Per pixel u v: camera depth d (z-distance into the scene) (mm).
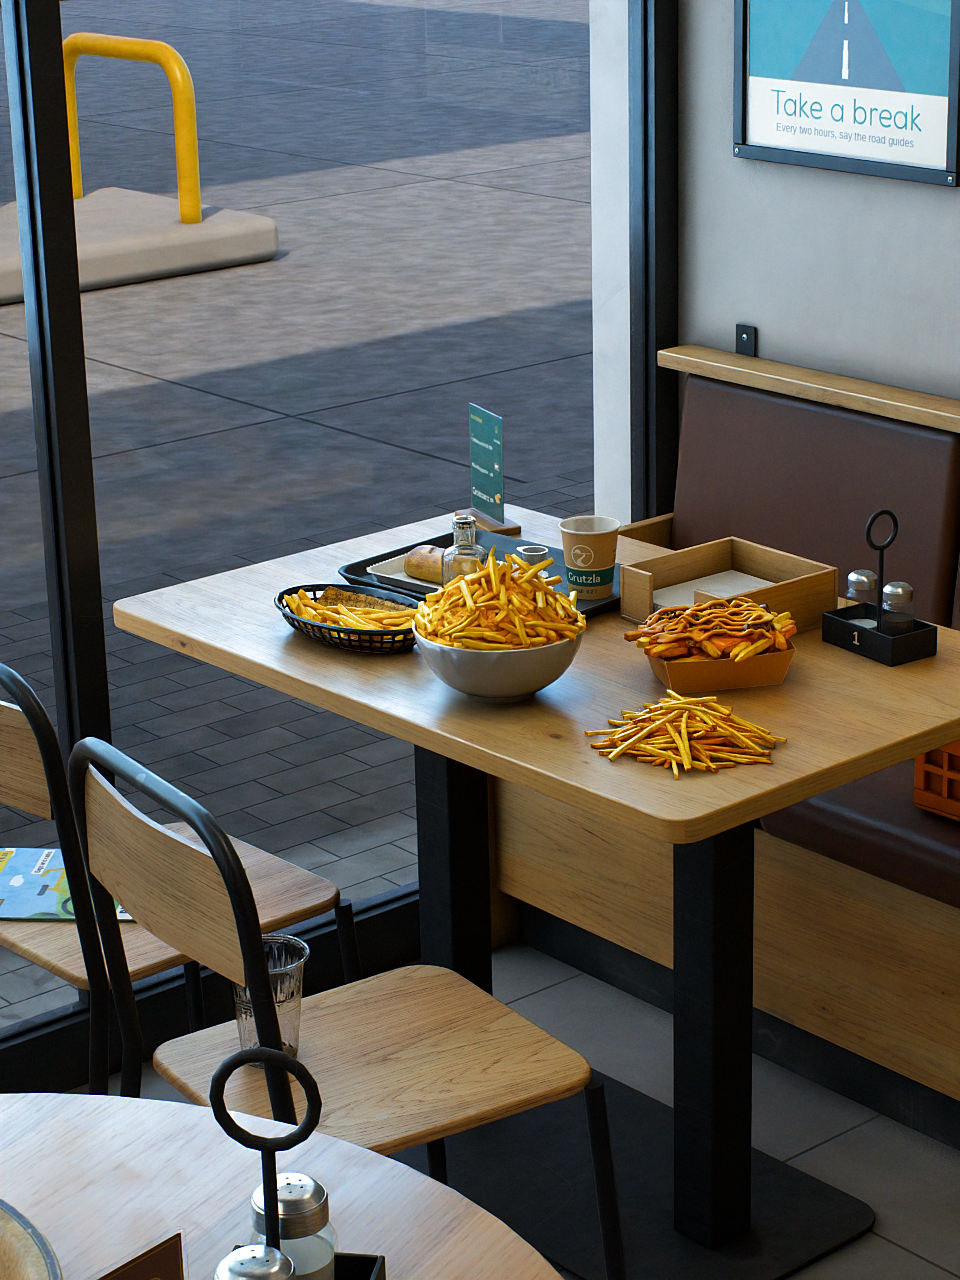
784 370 3980
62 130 3403
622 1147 3551
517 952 4156
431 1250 1317
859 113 3794
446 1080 2803
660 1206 3406
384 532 3732
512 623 3003
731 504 4084
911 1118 3599
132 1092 2907
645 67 4049
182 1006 3858
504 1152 3545
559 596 3063
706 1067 3233
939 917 3420
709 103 4034
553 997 4004
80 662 3606
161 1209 1359
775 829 3582
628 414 4328
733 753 2892
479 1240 1324
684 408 4143
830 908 3572
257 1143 1164
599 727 2978
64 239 3441
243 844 3418
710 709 2920
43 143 3390
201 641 3301
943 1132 3558
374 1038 2898
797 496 3978
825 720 2982
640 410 4229
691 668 3051
